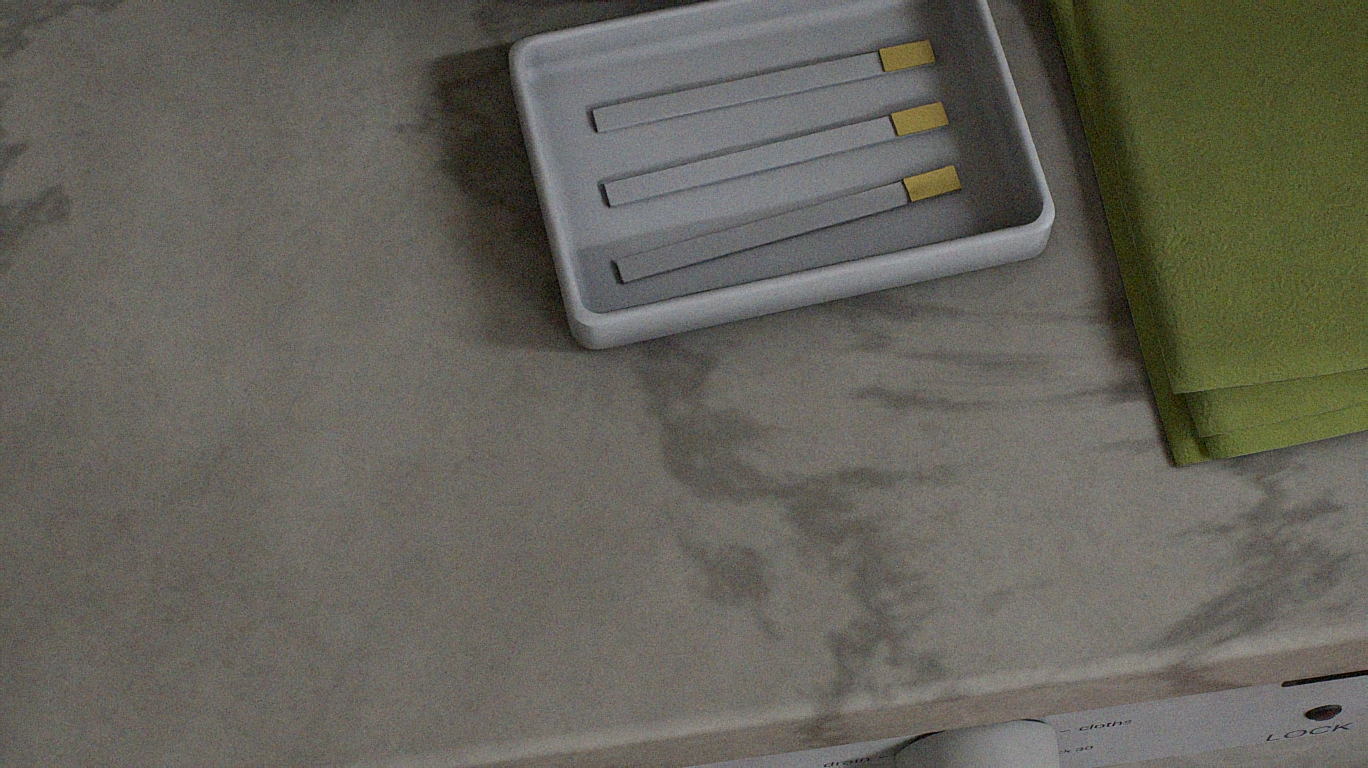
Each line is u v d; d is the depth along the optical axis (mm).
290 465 613
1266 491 612
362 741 587
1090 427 618
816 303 626
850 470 613
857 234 633
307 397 619
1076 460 615
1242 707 734
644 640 597
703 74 649
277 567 603
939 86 648
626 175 638
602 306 625
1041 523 609
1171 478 613
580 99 646
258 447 614
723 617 599
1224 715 738
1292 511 611
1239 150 638
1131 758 764
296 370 622
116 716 589
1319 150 639
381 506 609
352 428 616
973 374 623
